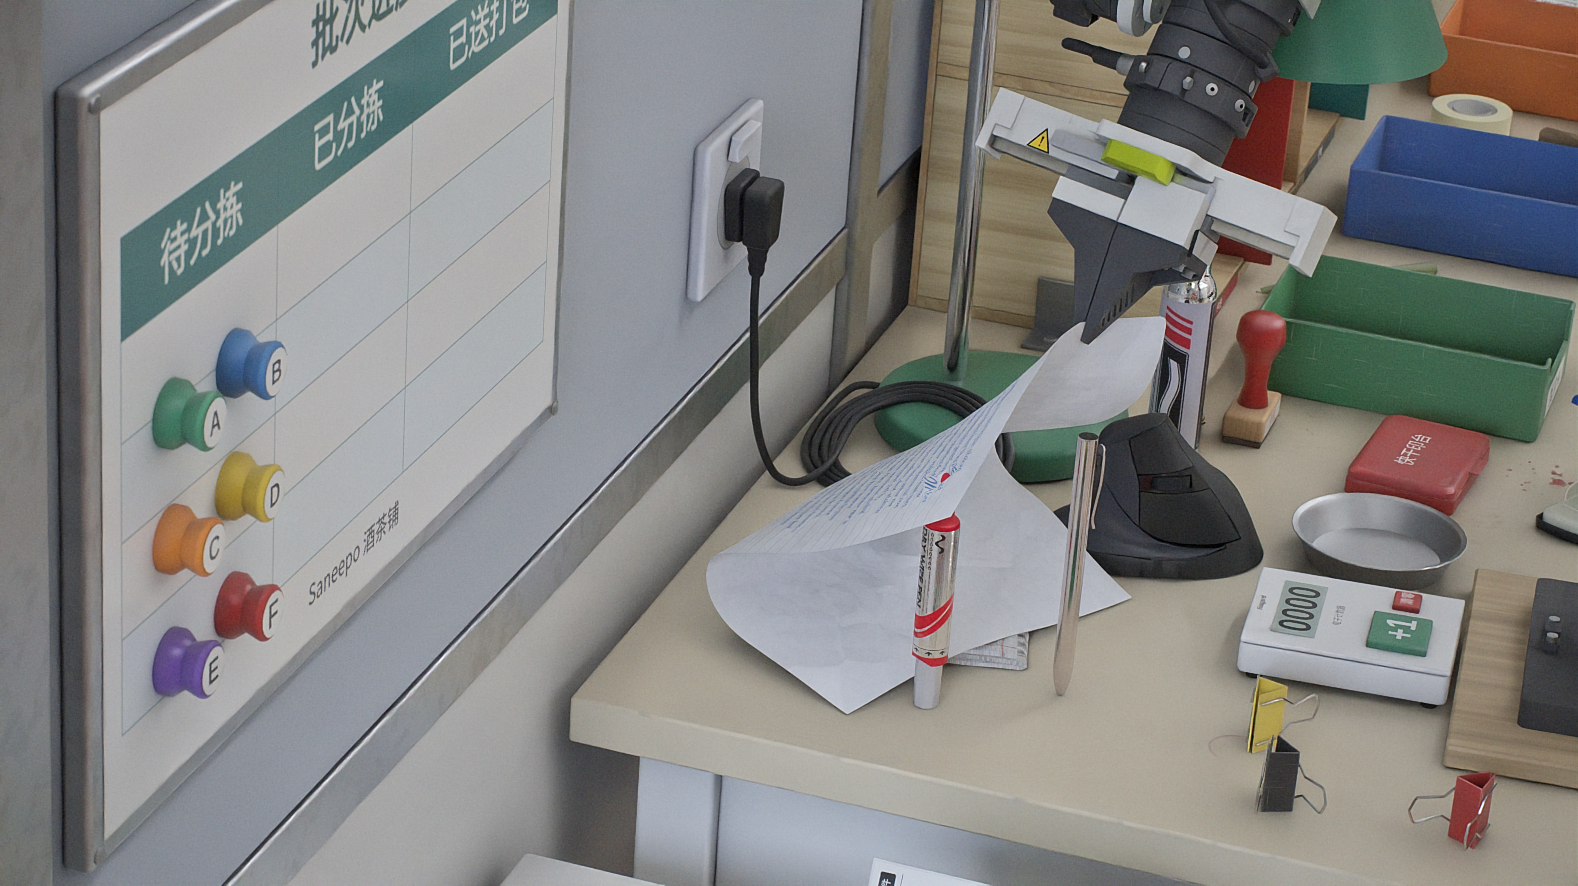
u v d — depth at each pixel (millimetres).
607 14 1814
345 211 1533
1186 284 2176
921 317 2392
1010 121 1991
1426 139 2633
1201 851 1848
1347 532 2151
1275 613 2009
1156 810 1867
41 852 1400
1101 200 1951
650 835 1970
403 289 1606
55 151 1318
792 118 2129
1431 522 2145
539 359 1780
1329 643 1983
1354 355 2296
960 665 1987
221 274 1434
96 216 1330
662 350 1990
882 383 2252
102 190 1330
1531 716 1936
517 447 1775
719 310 2070
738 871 1973
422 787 1788
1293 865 1835
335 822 1679
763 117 2077
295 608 1563
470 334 1690
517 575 1846
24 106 1279
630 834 2111
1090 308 1954
